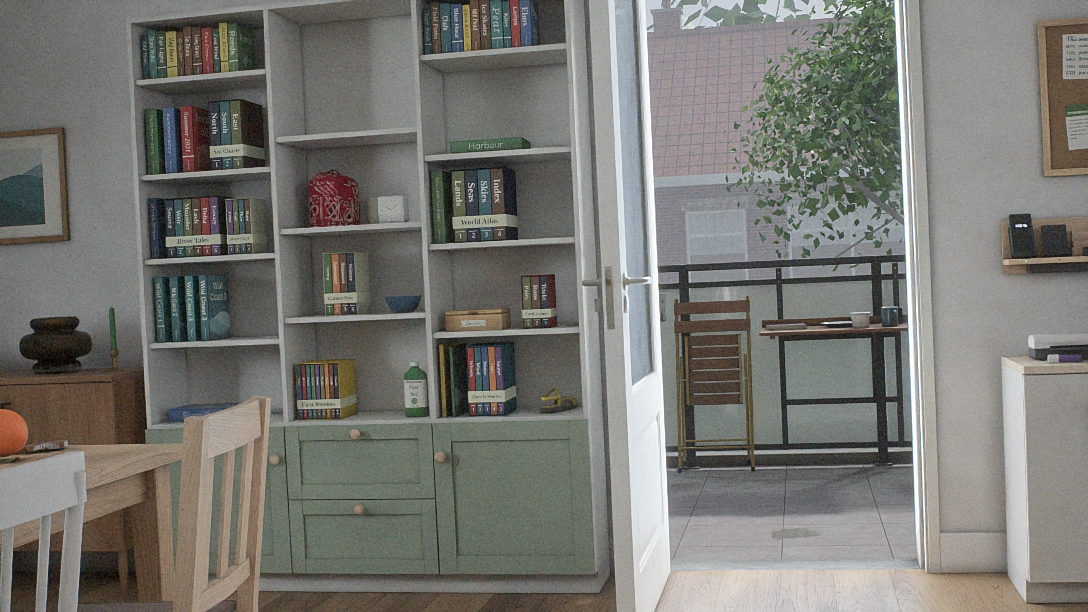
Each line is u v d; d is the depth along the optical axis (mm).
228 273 4700
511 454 4201
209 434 2187
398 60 4544
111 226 4823
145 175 4449
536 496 4189
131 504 2587
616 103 3544
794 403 6634
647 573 3802
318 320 4343
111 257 4827
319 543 4343
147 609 2486
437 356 4310
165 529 2678
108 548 4417
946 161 4223
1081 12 4122
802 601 3996
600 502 4328
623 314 3507
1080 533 3727
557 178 4448
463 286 4527
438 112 4443
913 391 4361
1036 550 3753
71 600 1757
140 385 4580
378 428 4279
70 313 4870
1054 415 3730
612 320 3497
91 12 4809
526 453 4191
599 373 4419
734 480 6323
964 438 4243
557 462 4172
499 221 4251
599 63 3479
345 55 4582
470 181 4266
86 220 4842
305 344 4543
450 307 4496
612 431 3508
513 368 4420
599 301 3553
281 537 4361
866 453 6650
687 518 5421
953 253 4230
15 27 4874
